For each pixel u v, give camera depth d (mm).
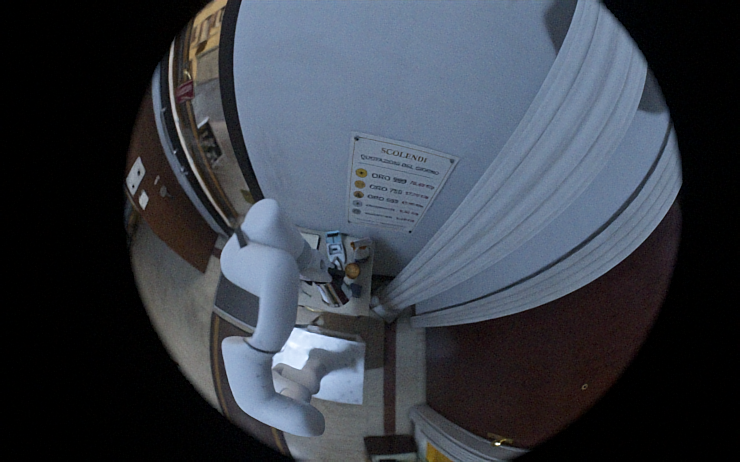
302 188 677
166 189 391
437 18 246
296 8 181
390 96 414
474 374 597
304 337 577
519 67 311
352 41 291
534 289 410
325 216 831
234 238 172
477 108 428
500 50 287
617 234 180
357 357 594
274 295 142
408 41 299
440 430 366
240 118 394
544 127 206
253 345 98
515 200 273
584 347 181
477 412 376
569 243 353
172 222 474
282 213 230
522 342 456
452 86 386
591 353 136
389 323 1326
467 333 822
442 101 421
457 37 281
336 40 283
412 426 583
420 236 966
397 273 1495
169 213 438
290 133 478
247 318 881
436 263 536
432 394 812
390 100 423
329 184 662
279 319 137
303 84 363
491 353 582
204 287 780
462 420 399
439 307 1030
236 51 207
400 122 474
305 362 485
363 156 546
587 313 248
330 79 364
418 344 1244
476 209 377
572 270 298
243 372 70
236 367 68
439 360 963
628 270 150
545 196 232
